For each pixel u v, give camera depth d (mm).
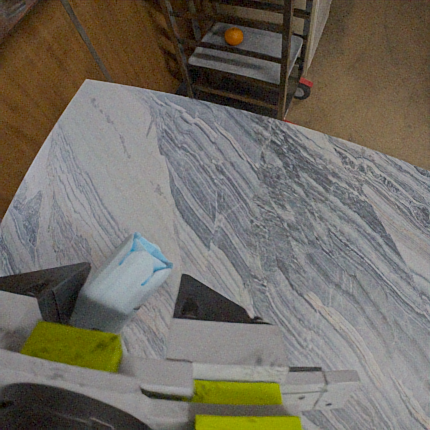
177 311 121
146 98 526
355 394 336
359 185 426
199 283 161
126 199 463
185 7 1224
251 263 409
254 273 405
